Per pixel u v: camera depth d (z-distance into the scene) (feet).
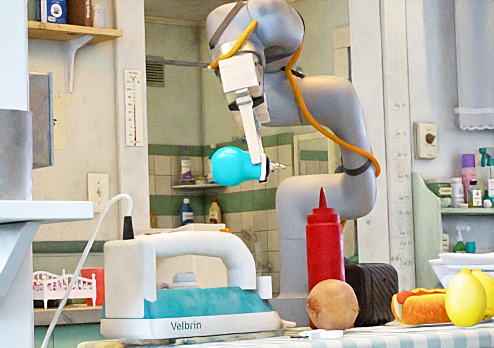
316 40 22.995
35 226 4.995
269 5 6.683
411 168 16.167
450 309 6.488
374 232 16.029
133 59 13.795
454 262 7.269
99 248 13.426
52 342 10.738
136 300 5.763
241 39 6.605
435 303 6.655
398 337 5.967
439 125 16.513
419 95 16.344
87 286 11.103
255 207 24.108
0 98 5.371
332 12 22.700
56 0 13.092
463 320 6.467
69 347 10.834
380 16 16.049
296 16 6.973
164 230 12.558
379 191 15.979
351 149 7.429
